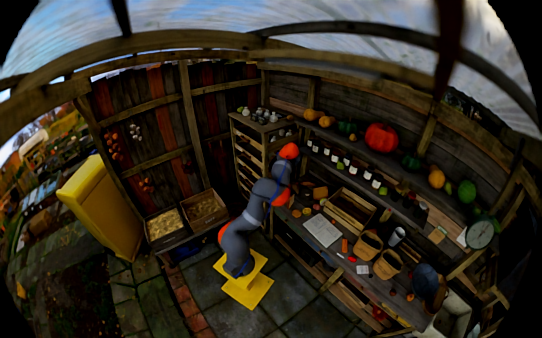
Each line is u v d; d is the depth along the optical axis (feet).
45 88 0.792
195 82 4.907
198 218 6.232
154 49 1.679
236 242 3.288
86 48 0.993
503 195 0.641
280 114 5.627
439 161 2.520
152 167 5.376
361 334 3.597
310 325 4.268
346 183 5.203
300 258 5.799
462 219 1.574
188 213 6.399
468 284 1.624
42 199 6.780
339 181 5.426
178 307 4.674
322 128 4.102
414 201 3.231
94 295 3.902
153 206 6.059
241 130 6.410
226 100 5.923
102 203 4.594
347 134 3.677
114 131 3.963
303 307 4.854
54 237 5.364
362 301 4.137
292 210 5.021
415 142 2.941
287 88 5.699
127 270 5.473
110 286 4.595
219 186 7.747
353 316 4.258
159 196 6.056
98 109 3.333
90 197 4.014
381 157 3.050
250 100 6.517
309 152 5.015
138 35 1.415
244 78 5.860
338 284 4.649
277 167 3.690
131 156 4.695
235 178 8.115
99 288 4.296
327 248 3.952
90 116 2.750
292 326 4.306
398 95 2.622
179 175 6.230
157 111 4.333
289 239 5.986
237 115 5.702
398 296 2.554
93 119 2.945
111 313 3.596
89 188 3.996
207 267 6.177
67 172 11.822
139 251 6.387
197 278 5.750
